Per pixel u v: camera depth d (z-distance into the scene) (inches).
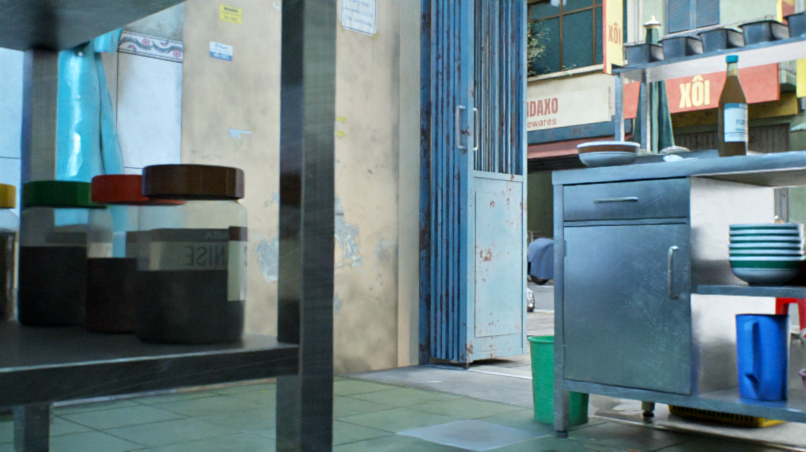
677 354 84.23
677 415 107.58
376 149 150.30
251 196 132.12
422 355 156.13
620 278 89.10
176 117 123.62
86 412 106.99
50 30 32.73
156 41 121.61
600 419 104.64
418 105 157.78
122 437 92.42
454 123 154.54
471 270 149.56
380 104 151.23
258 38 133.75
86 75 108.09
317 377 22.06
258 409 109.80
